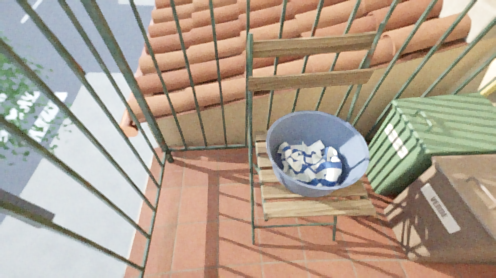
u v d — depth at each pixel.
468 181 0.846
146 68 1.556
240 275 1.066
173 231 1.174
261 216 1.216
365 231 1.184
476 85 1.181
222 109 1.084
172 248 1.130
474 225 0.808
